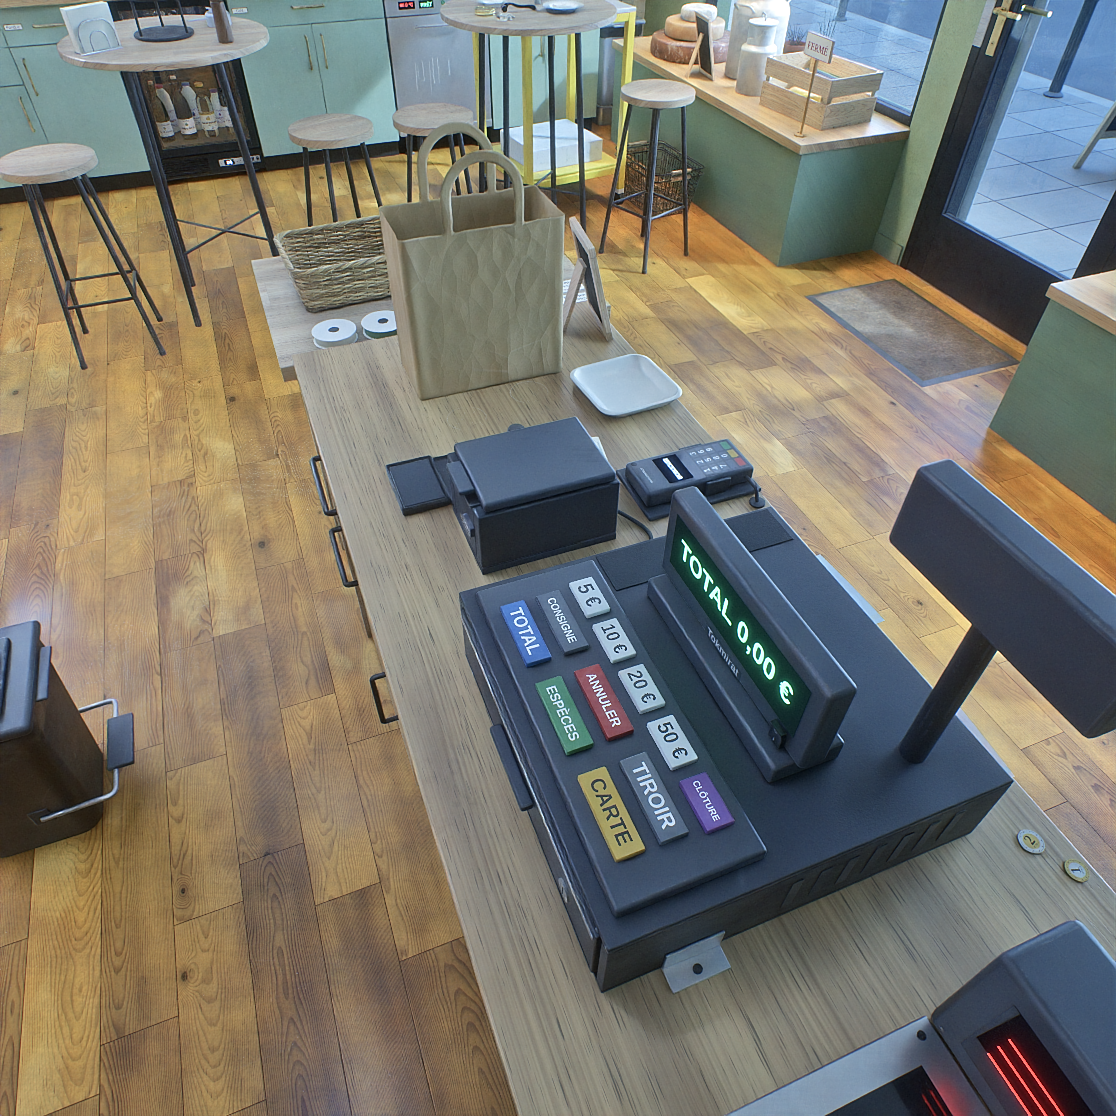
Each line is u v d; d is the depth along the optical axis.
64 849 1.748
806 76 3.488
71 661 2.113
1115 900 0.769
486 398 1.372
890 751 0.761
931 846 0.792
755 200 3.819
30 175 2.648
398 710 0.920
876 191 3.709
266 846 1.755
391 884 1.696
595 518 1.079
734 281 3.686
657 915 0.651
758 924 0.748
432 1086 1.437
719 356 3.218
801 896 0.737
